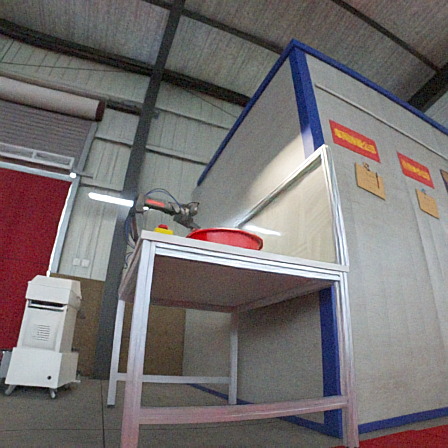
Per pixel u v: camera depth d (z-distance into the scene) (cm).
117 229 372.3
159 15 443.5
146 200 168.4
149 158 468.5
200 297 191.0
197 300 202.2
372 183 194.1
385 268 169.1
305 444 109.9
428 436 113.2
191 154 505.4
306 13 444.6
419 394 144.1
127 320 351.9
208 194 388.8
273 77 261.4
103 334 319.6
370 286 157.9
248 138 292.5
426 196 224.4
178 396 233.2
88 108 420.0
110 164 436.4
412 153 246.4
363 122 226.3
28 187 362.3
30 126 394.5
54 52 470.2
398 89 566.8
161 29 464.0
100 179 420.8
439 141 292.3
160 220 436.5
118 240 367.7
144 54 503.1
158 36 474.1
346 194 178.8
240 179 292.1
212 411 84.1
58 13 424.6
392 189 205.8
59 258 347.3
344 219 169.1
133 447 71.7
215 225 337.5
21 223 342.8
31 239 338.7
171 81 541.5
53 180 377.7
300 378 151.1
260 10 440.0
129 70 520.0
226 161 344.6
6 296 304.8
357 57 509.6
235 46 497.7
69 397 179.7
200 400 219.4
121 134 462.3
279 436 122.5
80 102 414.3
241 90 583.0
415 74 535.0
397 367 144.6
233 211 293.5
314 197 163.3
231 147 337.3
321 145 186.8
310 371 145.2
